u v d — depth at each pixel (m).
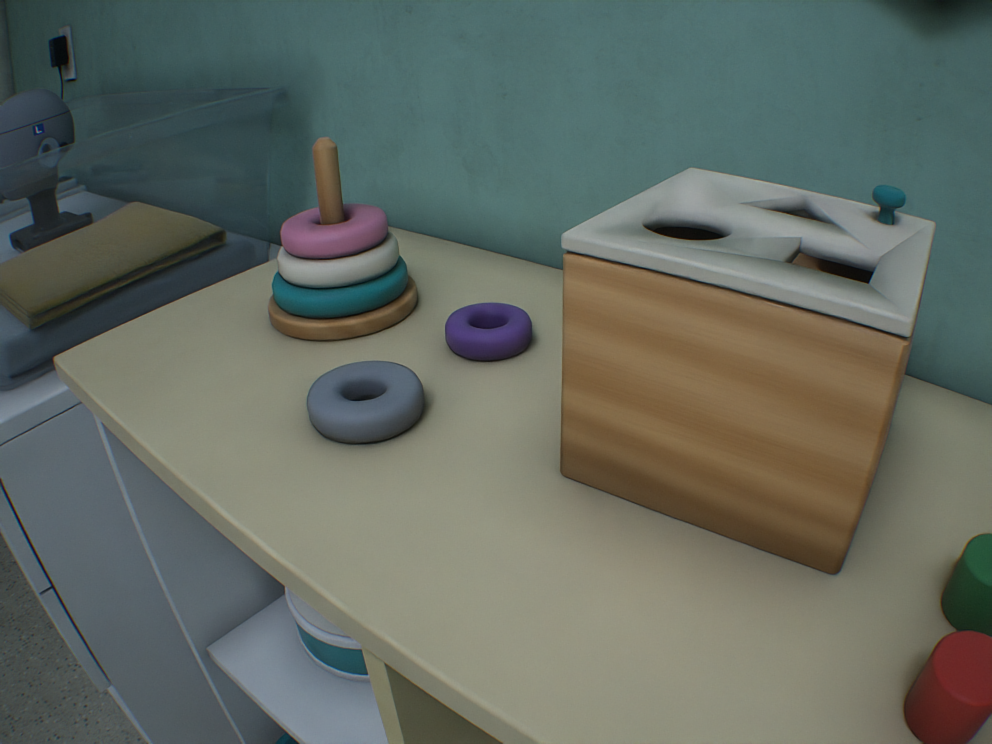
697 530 0.328
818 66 0.401
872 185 0.412
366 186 0.733
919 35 0.346
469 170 0.634
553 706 0.248
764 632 0.270
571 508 0.347
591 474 0.355
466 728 0.440
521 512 0.346
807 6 0.386
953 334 0.412
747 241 0.294
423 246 0.669
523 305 0.548
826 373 0.258
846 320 0.246
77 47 1.115
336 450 0.394
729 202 0.345
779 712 0.235
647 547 0.320
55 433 0.588
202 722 0.832
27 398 0.571
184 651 0.782
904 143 0.385
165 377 0.472
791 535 0.298
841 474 0.271
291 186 0.820
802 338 0.259
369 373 0.428
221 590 0.704
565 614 0.288
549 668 0.264
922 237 0.306
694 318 0.284
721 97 0.456
